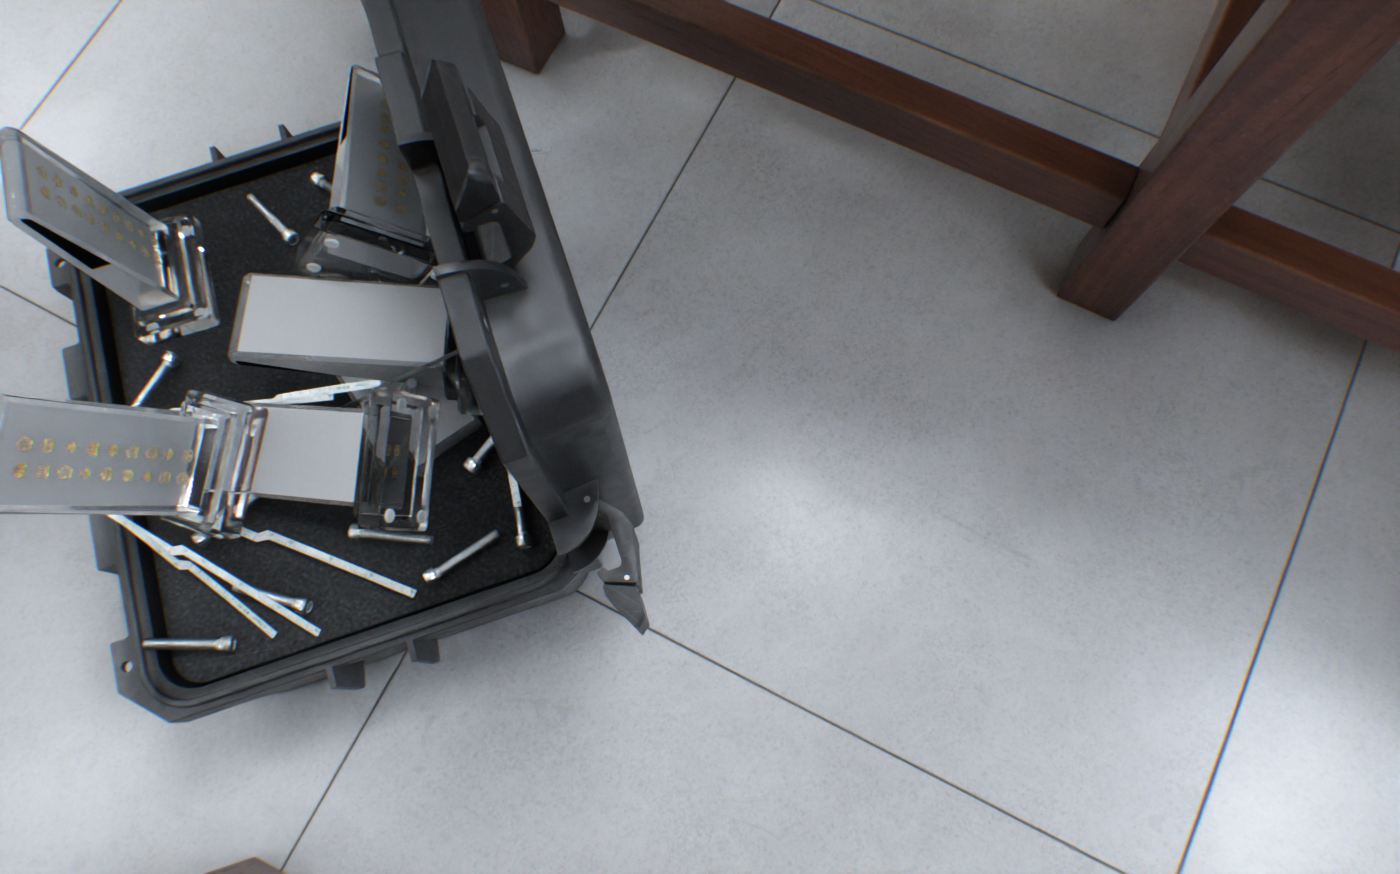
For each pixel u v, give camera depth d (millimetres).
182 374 700
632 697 741
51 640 771
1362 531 752
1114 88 872
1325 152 845
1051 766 714
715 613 756
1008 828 703
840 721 730
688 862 706
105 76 921
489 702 744
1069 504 768
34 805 736
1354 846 690
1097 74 876
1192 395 789
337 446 627
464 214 308
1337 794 700
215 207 738
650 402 807
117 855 724
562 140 880
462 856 714
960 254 832
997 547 761
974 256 831
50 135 905
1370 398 782
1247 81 525
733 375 810
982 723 725
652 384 811
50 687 761
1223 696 723
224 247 727
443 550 656
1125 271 736
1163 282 817
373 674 754
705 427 799
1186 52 879
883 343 813
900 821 708
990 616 747
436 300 648
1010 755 718
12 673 765
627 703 740
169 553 650
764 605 756
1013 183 725
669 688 742
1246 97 535
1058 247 830
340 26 926
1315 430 776
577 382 356
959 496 774
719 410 802
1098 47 884
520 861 711
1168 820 700
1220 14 734
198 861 720
